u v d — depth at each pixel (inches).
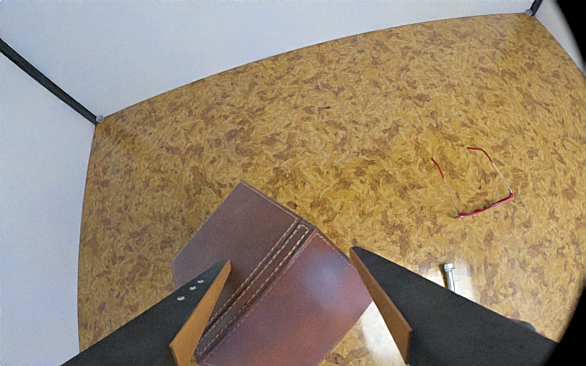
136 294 19.91
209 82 27.11
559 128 14.71
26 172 19.28
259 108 23.85
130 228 22.61
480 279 13.55
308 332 5.76
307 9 21.39
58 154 23.56
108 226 23.42
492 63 18.97
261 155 21.83
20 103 19.46
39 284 17.74
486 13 21.06
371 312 15.06
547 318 10.51
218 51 24.66
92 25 18.94
